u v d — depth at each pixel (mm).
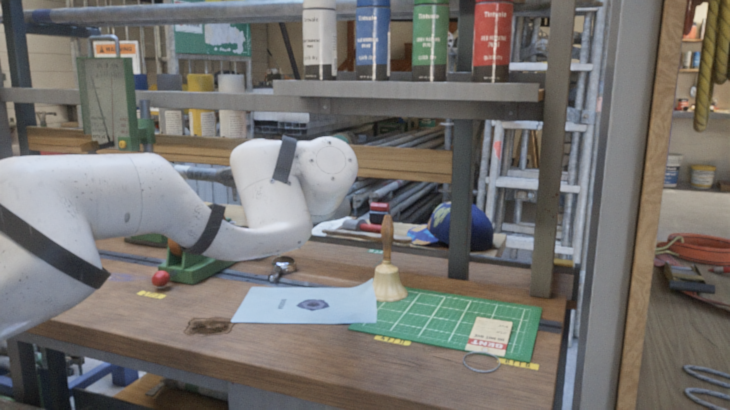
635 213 653
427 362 855
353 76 1199
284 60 8668
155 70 6554
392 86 1029
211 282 1173
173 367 908
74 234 486
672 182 6657
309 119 3994
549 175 1051
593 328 697
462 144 1165
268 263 1292
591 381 712
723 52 619
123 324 975
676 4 579
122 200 536
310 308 1043
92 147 1263
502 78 1002
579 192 2753
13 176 486
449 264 1230
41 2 5148
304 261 1308
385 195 3543
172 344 905
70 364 2202
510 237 2942
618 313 682
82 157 536
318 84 1082
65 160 521
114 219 536
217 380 932
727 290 1206
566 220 2805
